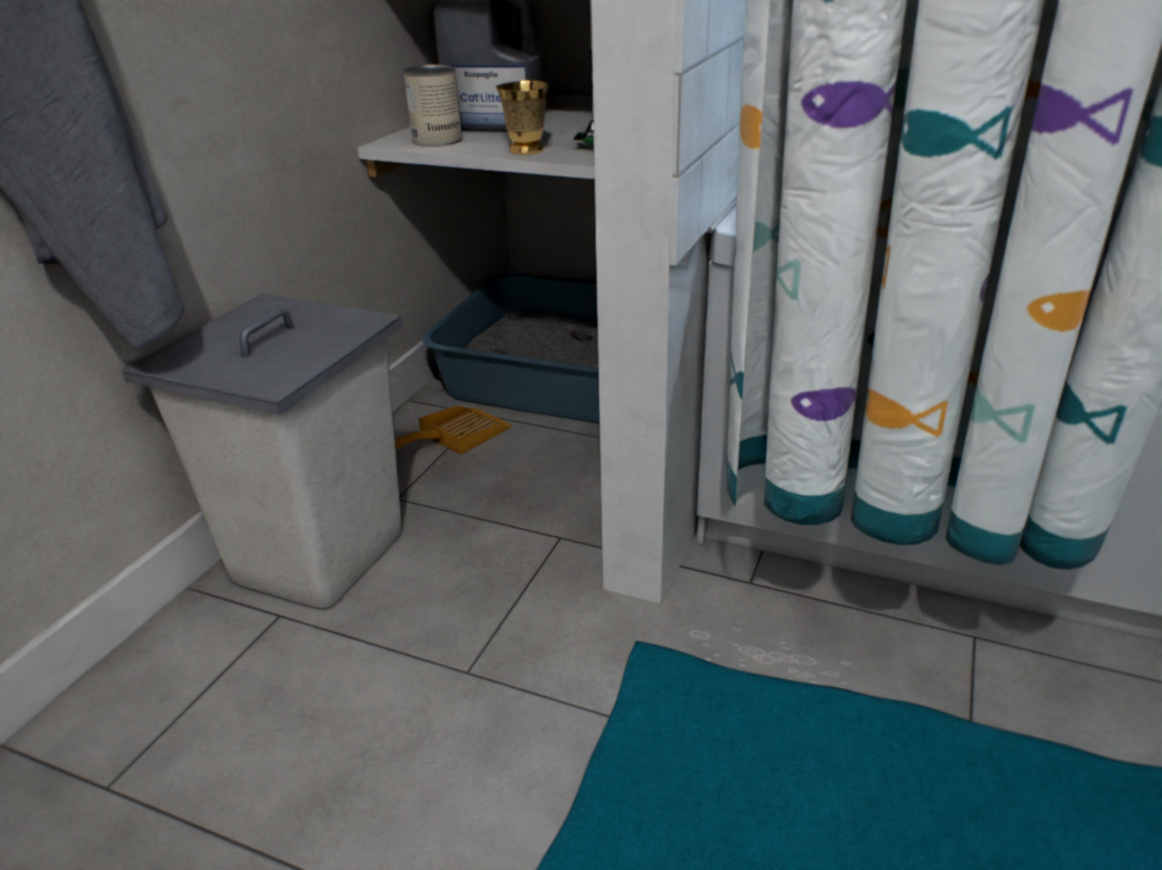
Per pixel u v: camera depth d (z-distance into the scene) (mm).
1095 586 1124
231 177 1254
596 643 1180
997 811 946
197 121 1182
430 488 1503
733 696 1084
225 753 1046
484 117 1554
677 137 905
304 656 1176
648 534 1185
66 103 897
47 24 862
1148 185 776
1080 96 740
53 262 1018
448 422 1688
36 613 1091
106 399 1127
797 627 1196
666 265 980
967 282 854
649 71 883
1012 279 839
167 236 1170
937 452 954
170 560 1261
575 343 1858
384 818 965
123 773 1027
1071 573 1128
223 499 1192
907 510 990
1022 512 947
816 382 955
